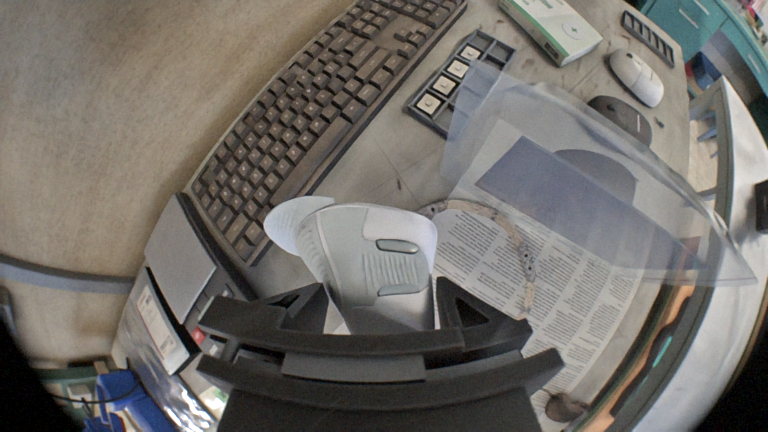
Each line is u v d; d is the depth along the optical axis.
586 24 0.252
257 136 0.248
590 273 0.157
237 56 0.266
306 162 0.228
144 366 0.122
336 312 0.183
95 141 0.134
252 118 0.264
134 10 0.126
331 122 0.247
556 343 0.134
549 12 0.267
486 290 0.174
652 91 0.190
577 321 0.138
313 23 0.340
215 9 0.205
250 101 0.324
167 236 0.203
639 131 0.173
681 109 0.193
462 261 0.190
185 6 0.173
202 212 0.242
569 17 0.260
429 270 0.111
